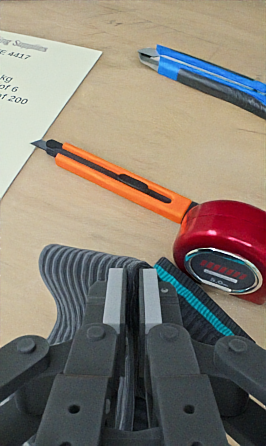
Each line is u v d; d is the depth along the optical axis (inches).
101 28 16.90
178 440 2.63
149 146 12.79
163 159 12.50
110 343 3.94
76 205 11.28
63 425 2.74
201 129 13.42
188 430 2.71
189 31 17.19
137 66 15.33
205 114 13.89
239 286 9.17
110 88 14.42
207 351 4.11
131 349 5.59
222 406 3.88
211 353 4.08
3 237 10.53
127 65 15.34
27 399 3.80
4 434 3.68
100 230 10.84
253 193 11.92
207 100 14.36
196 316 9.01
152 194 11.41
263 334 9.39
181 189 11.84
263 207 11.63
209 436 2.66
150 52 15.35
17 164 11.94
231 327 9.15
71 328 7.74
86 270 6.65
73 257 7.03
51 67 14.88
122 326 4.36
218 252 8.19
